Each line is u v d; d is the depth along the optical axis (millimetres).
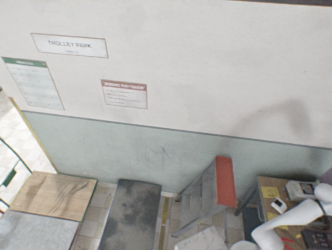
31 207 2157
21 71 1430
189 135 1659
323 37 1016
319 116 1351
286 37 1038
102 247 1842
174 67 1247
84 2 1055
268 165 1791
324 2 906
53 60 1333
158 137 1731
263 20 999
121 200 2140
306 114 1354
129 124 1667
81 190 2301
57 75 1416
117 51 1225
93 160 2142
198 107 1441
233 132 1566
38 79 1460
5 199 2392
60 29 1176
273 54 1108
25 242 1937
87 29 1154
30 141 2973
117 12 1067
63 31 1182
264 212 1584
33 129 1906
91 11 1081
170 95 1402
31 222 2058
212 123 1530
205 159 1856
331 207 835
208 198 1760
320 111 1323
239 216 2334
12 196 2418
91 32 1163
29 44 1274
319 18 961
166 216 2313
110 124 1700
